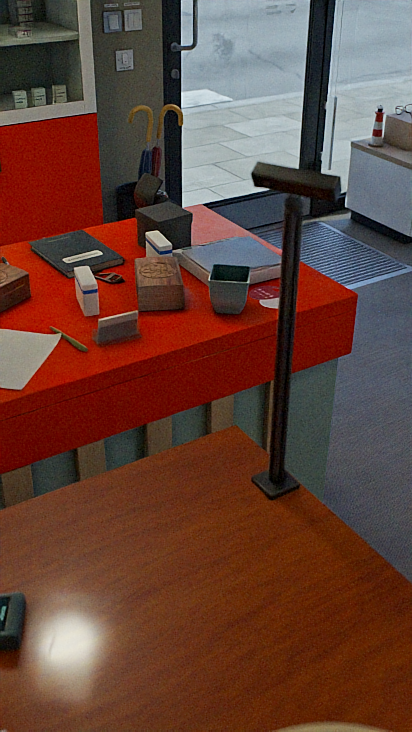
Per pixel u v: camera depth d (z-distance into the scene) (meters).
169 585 1.189
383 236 4.527
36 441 1.578
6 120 3.077
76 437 1.627
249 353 1.783
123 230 2.205
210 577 1.203
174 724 0.996
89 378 1.578
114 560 1.231
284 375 1.258
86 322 1.758
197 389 1.747
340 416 3.035
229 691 1.037
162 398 1.704
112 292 1.883
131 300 1.849
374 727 0.995
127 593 1.175
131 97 3.769
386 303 3.828
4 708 1.013
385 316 3.717
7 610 1.104
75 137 3.256
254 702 1.024
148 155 3.611
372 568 1.221
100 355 1.640
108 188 3.916
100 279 1.934
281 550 1.252
